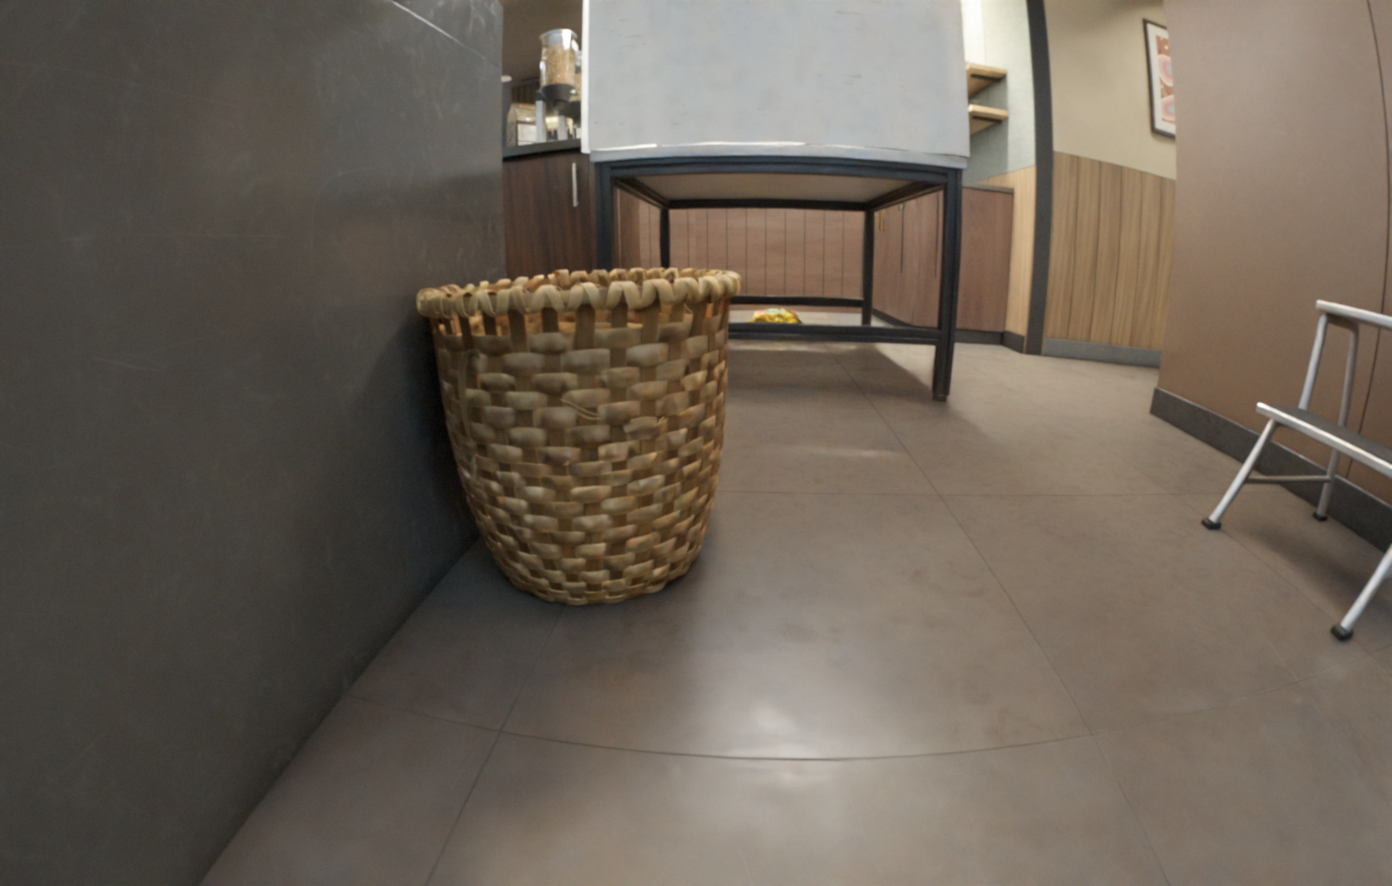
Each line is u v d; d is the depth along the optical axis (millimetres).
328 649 479
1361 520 631
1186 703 420
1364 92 431
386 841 339
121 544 248
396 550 620
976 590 684
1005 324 2750
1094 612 604
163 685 268
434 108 616
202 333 323
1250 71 778
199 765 284
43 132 141
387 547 601
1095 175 2176
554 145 1902
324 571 484
